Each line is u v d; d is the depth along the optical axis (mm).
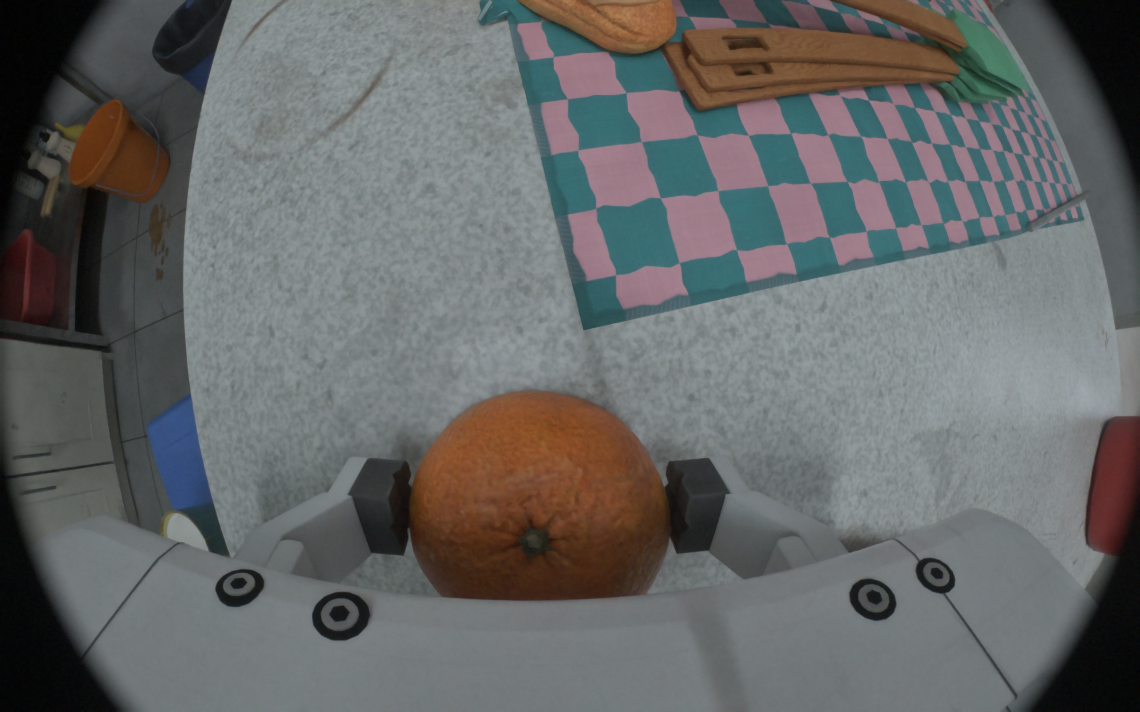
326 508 73
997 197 163
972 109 170
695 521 87
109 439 663
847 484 136
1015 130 178
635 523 81
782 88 139
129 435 735
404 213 130
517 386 128
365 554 82
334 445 121
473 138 135
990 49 127
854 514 135
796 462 134
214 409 117
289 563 56
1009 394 151
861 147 150
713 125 142
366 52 135
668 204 137
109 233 773
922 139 158
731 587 52
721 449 132
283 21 133
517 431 84
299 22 134
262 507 116
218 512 113
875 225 147
